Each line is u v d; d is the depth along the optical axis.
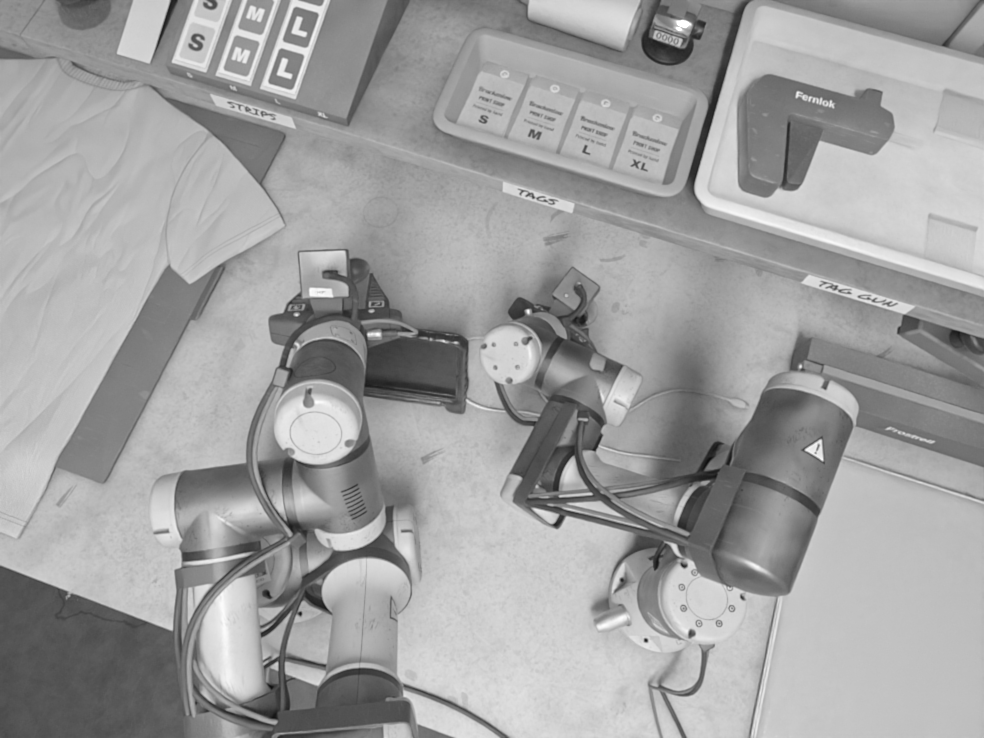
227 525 0.548
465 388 0.916
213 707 0.519
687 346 1.016
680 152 0.617
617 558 0.918
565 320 0.804
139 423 0.965
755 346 1.018
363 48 0.642
